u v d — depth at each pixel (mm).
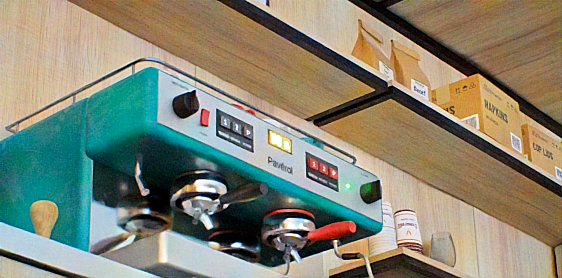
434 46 4222
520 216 4269
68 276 1853
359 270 3362
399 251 3294
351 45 3866
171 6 2970
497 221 4282
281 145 2491
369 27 3701
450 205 4060
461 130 3664
